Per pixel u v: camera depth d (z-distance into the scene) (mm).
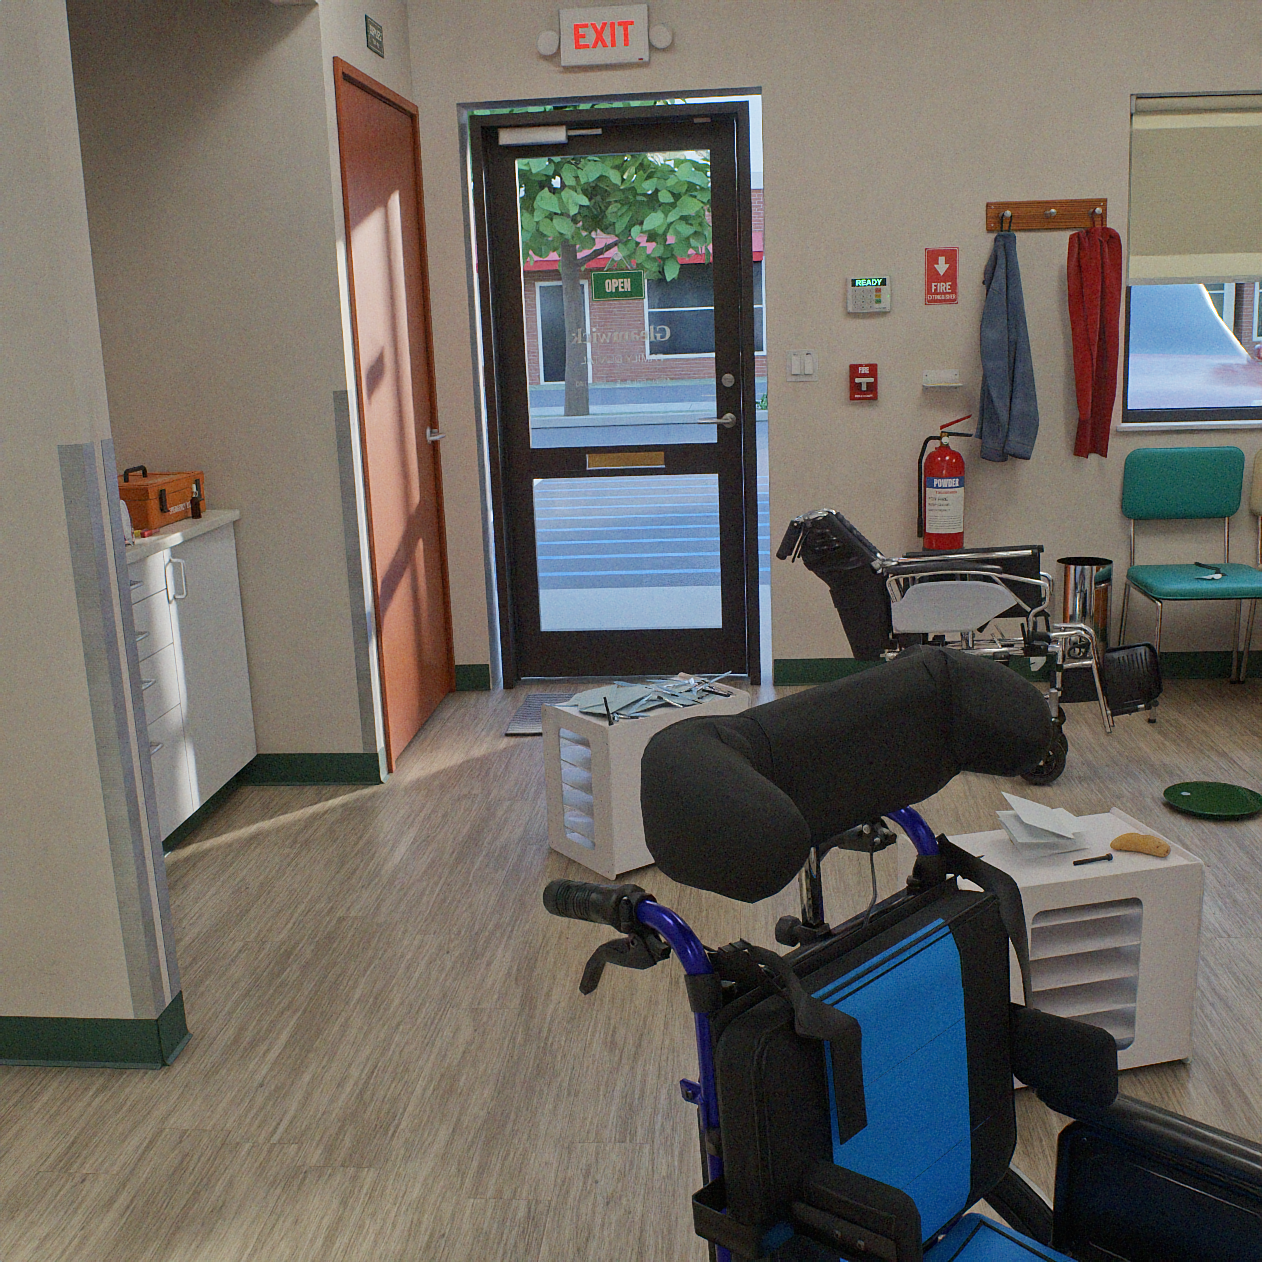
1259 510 4880
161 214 3952
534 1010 2842
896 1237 1024
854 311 4887
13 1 2230
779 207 4851
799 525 4154
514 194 5039
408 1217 2185
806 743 1105
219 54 3835
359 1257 2091
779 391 4999
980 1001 1282
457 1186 2261
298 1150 2377
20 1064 2682
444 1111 2483
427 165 4920
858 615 4152
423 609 4918
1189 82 4637
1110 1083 1242
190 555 3812
